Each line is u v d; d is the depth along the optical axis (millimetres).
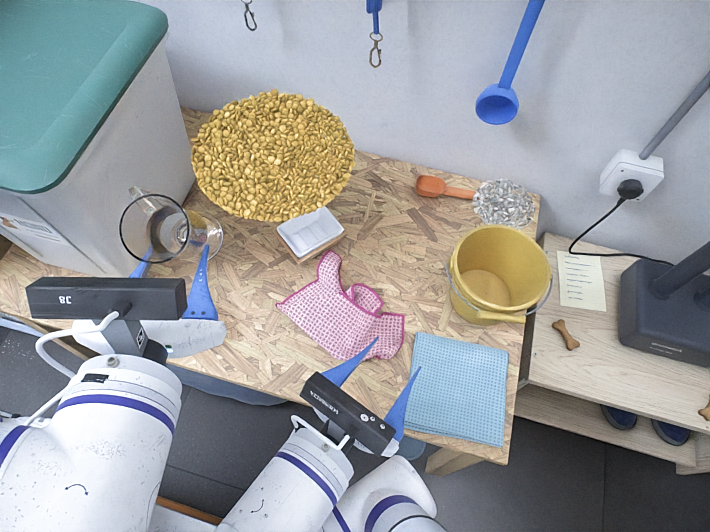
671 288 972
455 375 884
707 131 845
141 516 365
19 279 947
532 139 970
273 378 874
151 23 744
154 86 801
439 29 822
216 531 549
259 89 1065
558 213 1139
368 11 771
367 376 882
